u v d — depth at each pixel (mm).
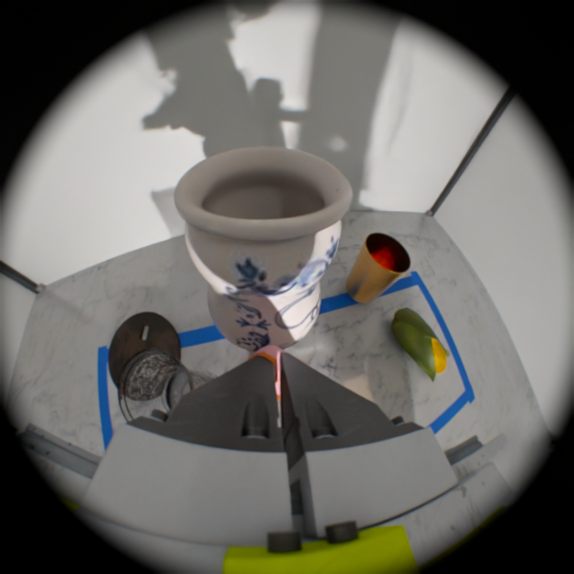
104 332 249
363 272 263
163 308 289
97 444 156
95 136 132
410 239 452
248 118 213
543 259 221
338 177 112
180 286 313
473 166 329
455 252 469
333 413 53
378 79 173
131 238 317
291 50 128
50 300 250
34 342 197
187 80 131
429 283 381
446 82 161
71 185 161
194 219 80
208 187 118
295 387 67
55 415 152
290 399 61
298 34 110
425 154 329
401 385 265
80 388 190
